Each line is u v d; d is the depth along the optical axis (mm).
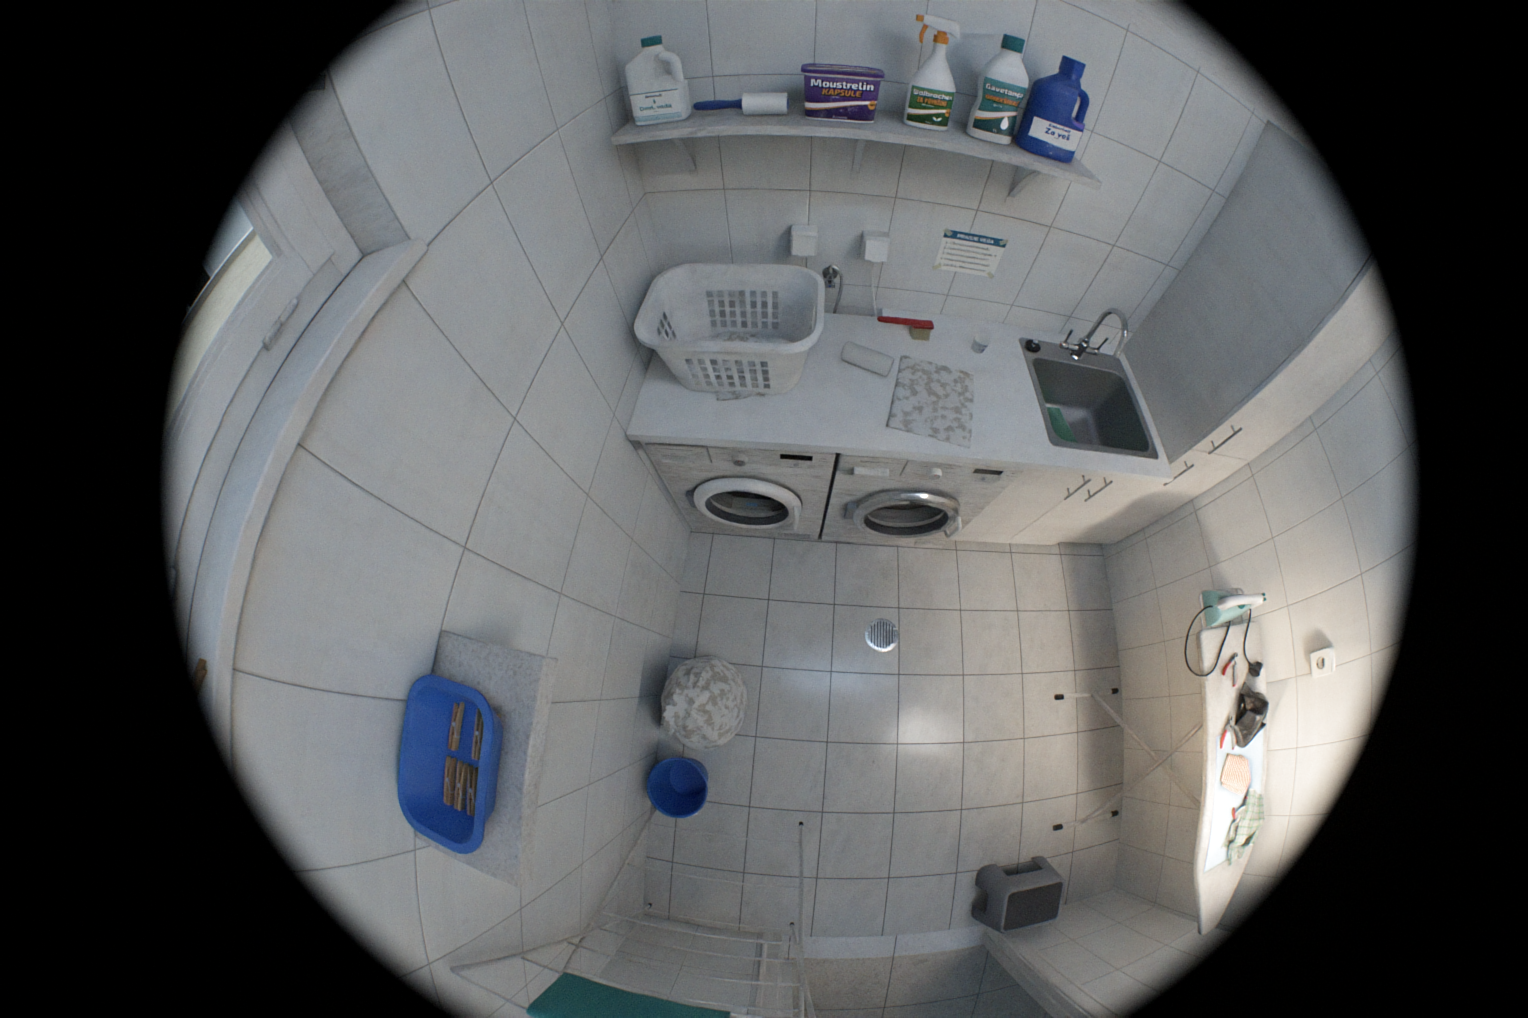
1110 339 1342
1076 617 1760
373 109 211
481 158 430
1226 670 804
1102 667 1642
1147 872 974
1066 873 1204
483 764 357
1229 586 1073
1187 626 1259
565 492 853
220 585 154
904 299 1348
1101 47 487
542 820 686
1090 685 1608
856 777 1481
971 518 1565
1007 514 1537
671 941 1016
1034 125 654
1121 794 1136
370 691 343
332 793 233
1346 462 577
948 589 1838
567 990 317
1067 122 616
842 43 647
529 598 728
